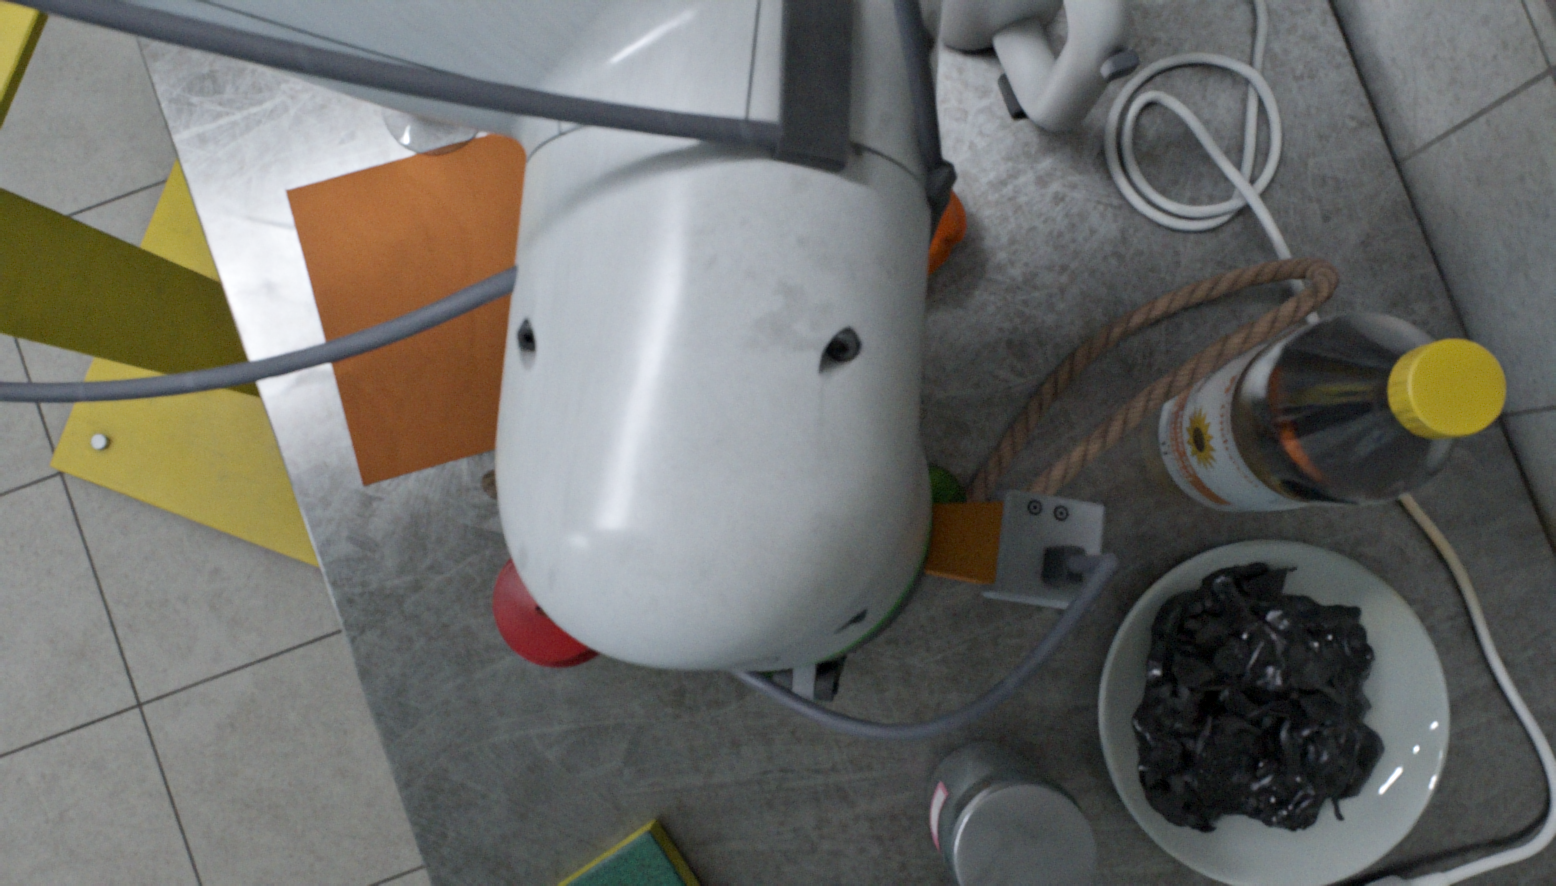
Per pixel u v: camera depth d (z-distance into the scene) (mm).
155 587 1615
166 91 726
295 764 1604
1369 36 719
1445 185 700
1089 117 728
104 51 1653
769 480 286
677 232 292
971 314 722
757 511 284
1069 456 641
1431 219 725
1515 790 709
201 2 290
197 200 723
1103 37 574
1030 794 595
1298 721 697
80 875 1596
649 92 299
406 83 261
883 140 311
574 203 303
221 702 1608
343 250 721
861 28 309
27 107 1648
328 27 295
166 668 1610
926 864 705
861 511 300
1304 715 697
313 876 1597
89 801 1601
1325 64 730
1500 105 632
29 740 1604
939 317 721
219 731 1606
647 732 708
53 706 1607
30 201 958
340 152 725
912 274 320
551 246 307
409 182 723
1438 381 450
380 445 715
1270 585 697
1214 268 724
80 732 1605
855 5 309
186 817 1600
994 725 709
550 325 302
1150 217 721
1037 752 709
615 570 284
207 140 725
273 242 722
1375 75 727
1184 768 693
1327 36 731
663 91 298
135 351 1171
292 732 1606
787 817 706
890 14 316
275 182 724
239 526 1607
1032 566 442
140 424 1613
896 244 313
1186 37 731
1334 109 729
